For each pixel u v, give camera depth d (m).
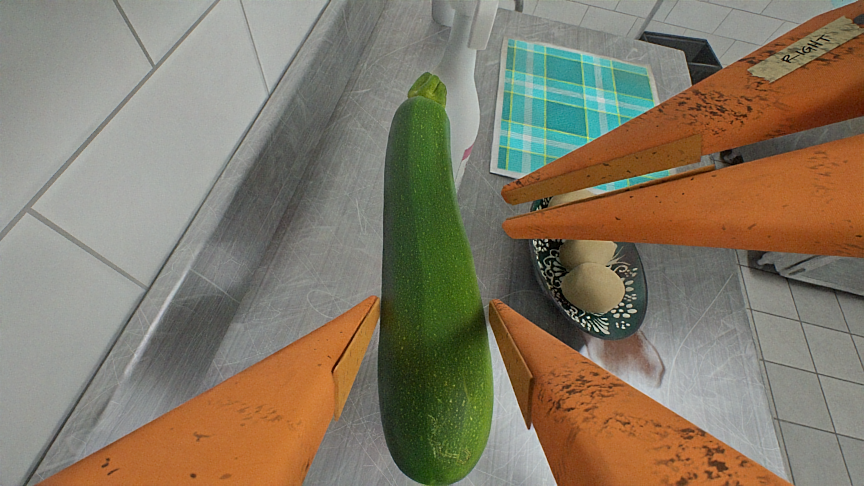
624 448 0.067
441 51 0.554
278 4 0.323
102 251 0.205
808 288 1.524
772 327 1.417
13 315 0.166
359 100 0.485
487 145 0.470
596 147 0.150
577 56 0.581
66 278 0.188
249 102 0.315
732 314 0.390
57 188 0.172
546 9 1.510
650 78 0.573
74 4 0.160
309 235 0.381
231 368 0.312
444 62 0.303
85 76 0.172
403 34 0.564
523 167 0.455
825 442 1.229
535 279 0.385
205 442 0.067
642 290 0.340
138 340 0.223
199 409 0.077
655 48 0.621
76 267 0.192
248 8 0.282
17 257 0.162
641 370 0.350
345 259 0.372
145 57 0.202
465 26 0.265
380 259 0.376
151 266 0.246
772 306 1.463
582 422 0.075
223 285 0.298
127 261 0.224
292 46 0.367
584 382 0.091
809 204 0.101
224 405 0.079
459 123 0.319
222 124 0.285
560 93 0.532
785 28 1.389
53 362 0.192
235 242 0.301
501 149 0.466
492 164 0.452
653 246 0.421
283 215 0.389
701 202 0.117
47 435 0.199
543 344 0.115
